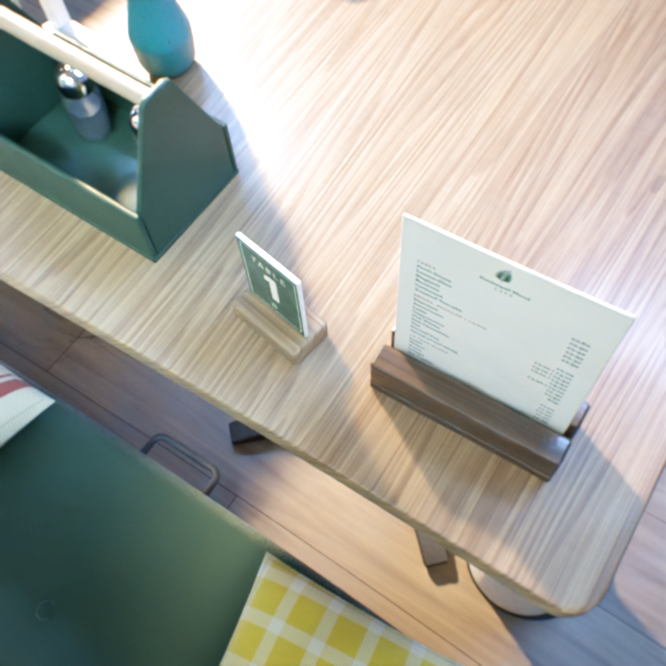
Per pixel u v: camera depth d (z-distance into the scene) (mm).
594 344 497
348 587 1335
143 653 872
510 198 769
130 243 751
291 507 1401
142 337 719
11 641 887
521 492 637
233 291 737
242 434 1435
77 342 1575
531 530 624
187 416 1490
